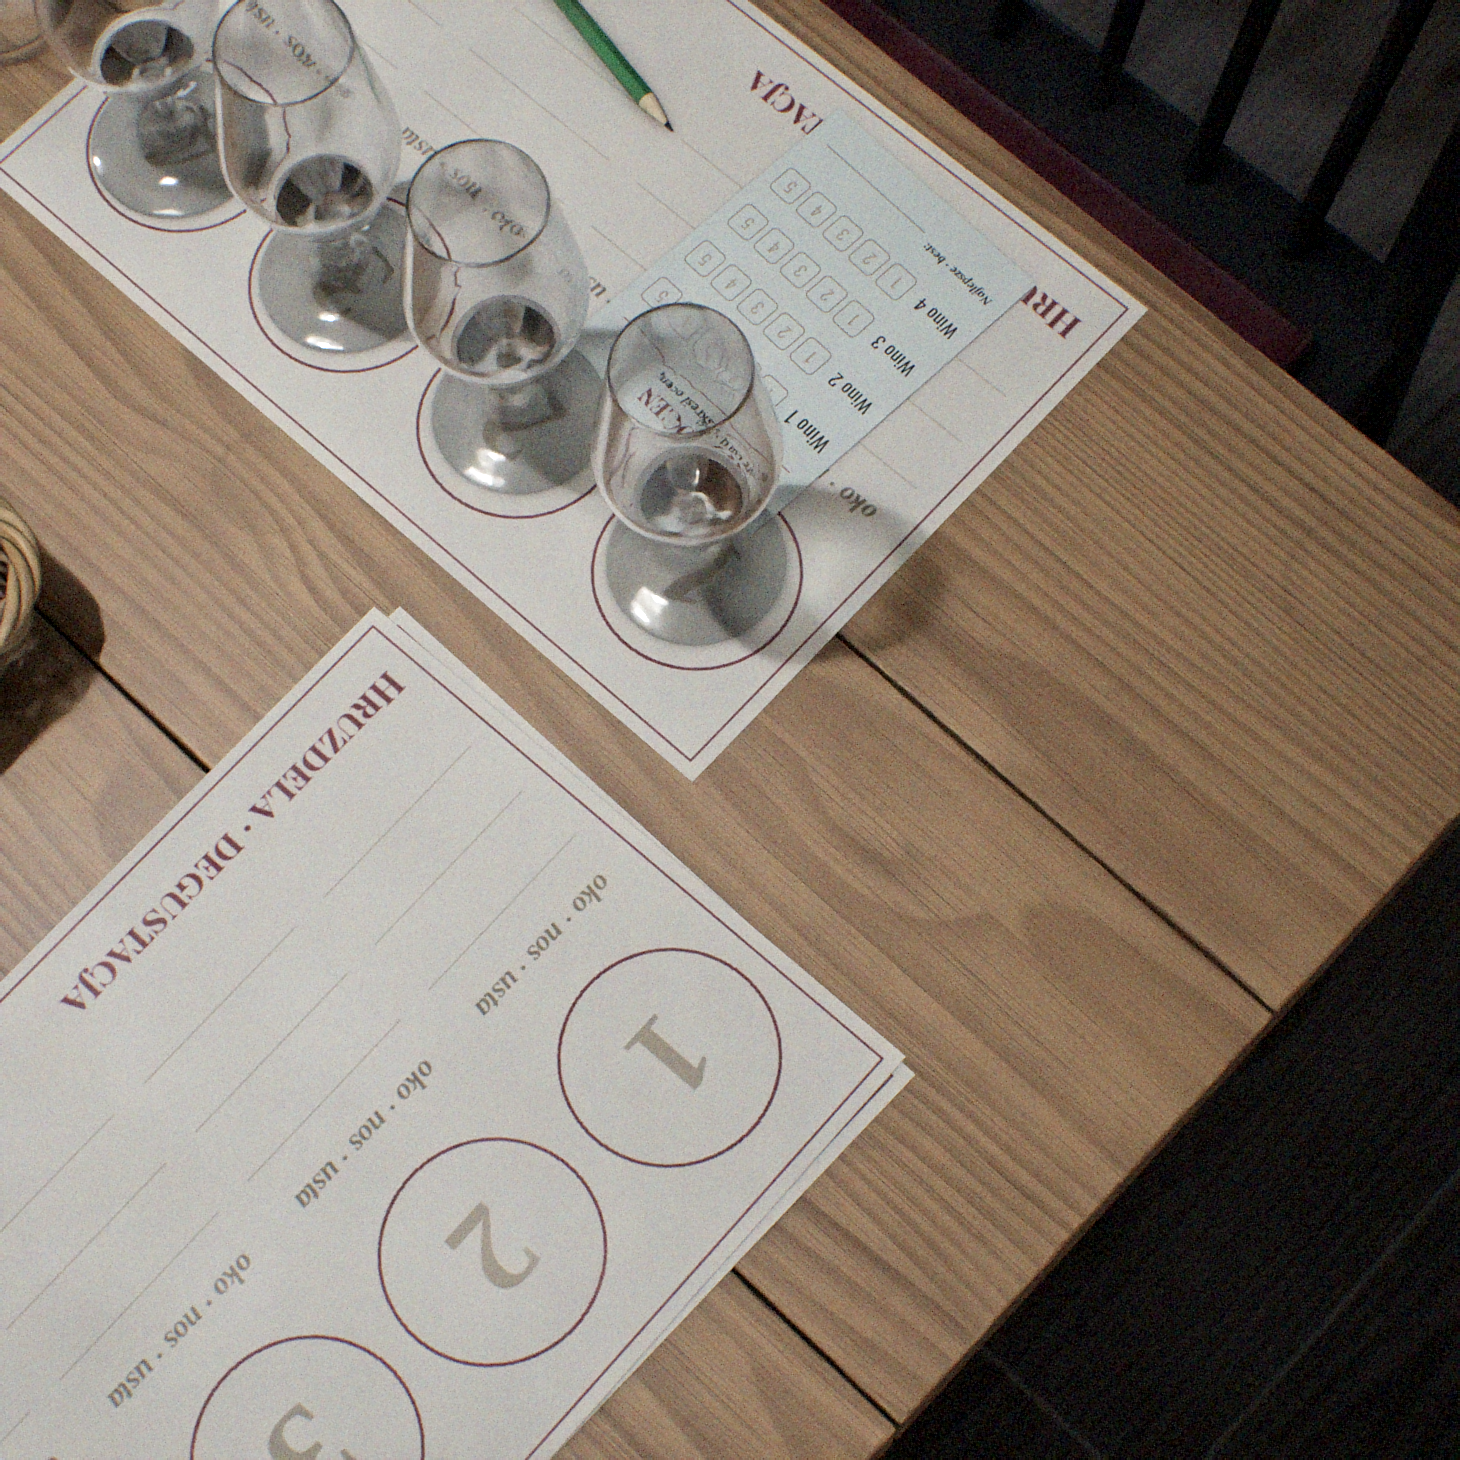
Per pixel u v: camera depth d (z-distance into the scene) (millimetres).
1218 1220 1750
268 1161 998
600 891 1028
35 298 1112
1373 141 1994
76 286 1113
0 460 1089
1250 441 1084
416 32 1148
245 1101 1005
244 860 1034
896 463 1082
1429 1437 1705
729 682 1055
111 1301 983
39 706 1056
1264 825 1034
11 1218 993
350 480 1084
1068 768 1042
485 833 1036
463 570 1071
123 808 1043
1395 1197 1753
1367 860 1029
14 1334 980
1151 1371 1721
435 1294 982
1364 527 1071
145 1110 1005
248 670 1060
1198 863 1030
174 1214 993
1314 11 2029
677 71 1140
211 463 1087
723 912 1025
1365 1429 1707
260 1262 987
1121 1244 1746
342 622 1065
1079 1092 1003
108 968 1022
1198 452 1083
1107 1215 1752
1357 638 1057
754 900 1028
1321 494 1076
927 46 1475
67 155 1132
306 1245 988
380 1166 997
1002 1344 1727
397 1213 991
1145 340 1098
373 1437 967
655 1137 999
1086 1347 1726
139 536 1078
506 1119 1002
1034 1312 1733
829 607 1064
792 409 1090
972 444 1085
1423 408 1926
